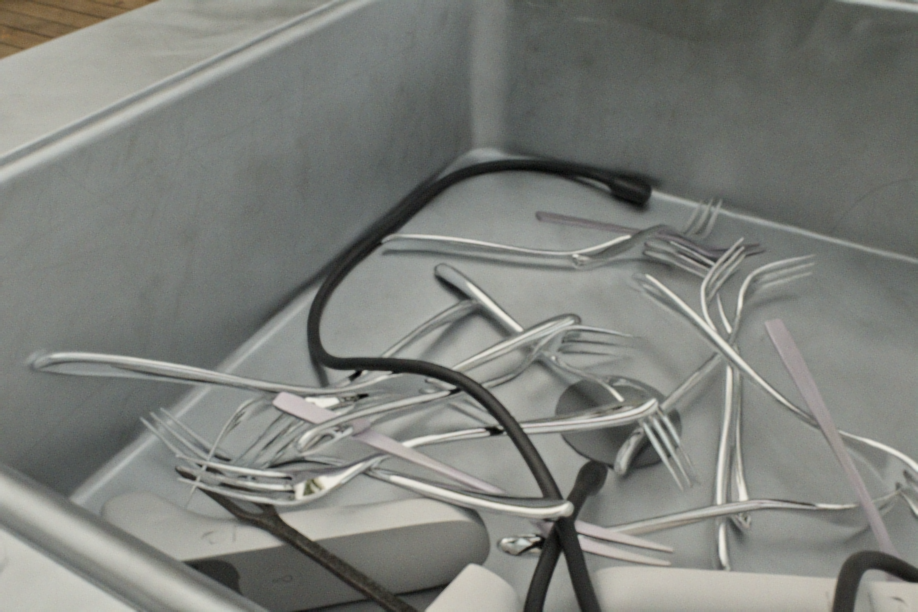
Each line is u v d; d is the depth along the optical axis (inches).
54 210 11.46
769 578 10.72
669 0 18.87
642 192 20.93
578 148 22.16
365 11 16.73
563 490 13.75
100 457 13.80
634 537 11.59
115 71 13.43
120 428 14.02
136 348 13.77
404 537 11.51
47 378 12.26
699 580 10.75
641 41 19.71
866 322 17.45
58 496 6.64
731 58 18.90
